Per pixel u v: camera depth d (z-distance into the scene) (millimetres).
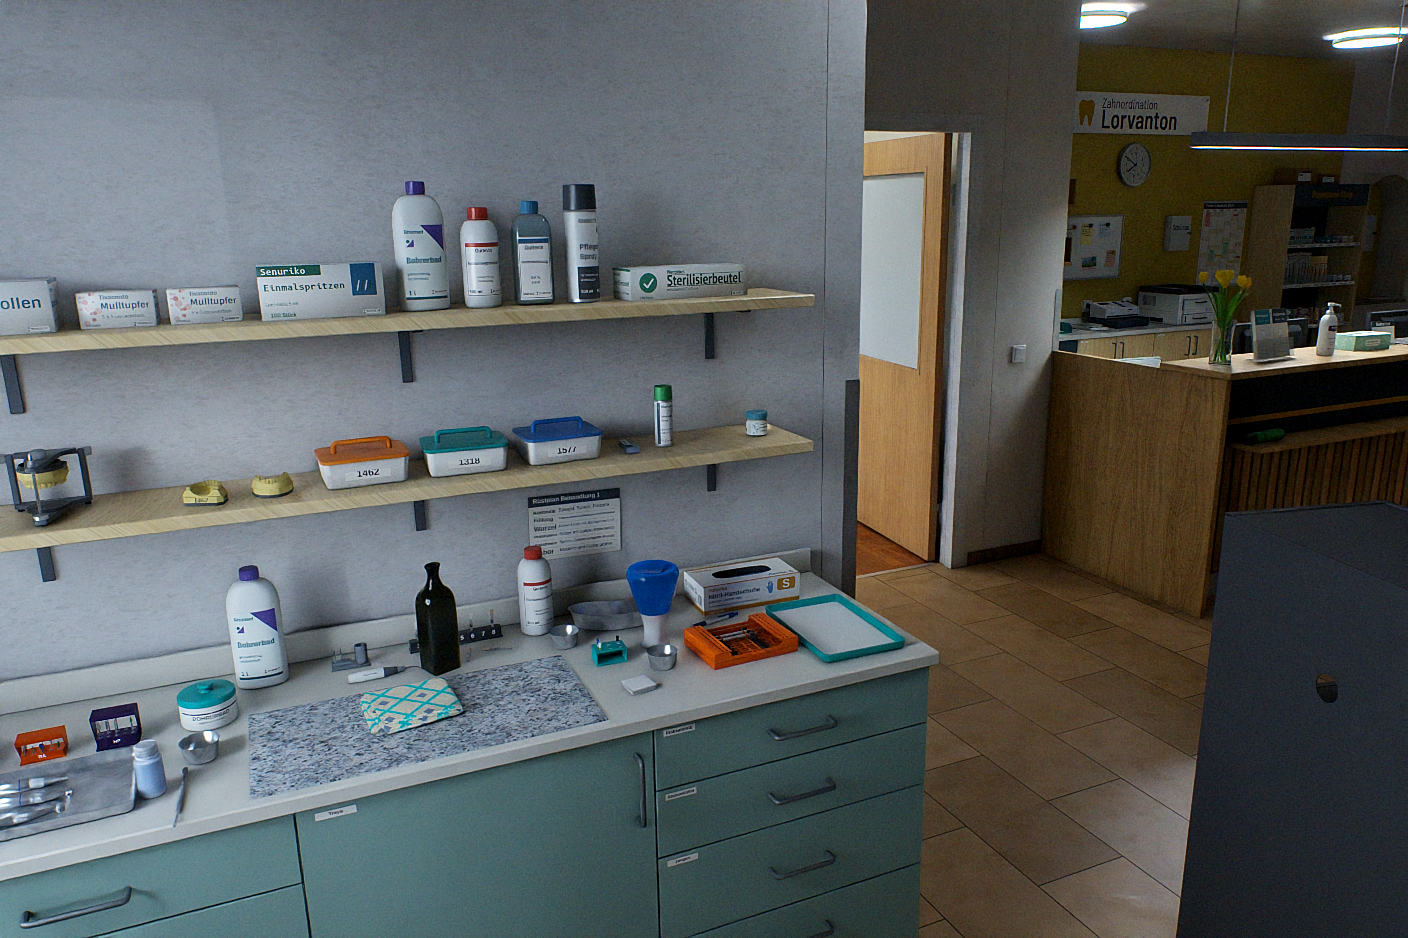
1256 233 7852
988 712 3634
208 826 1521
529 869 1783
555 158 2057
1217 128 7537
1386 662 1661
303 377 1954
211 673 1971
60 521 1691
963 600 4666
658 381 2259
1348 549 1804
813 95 2258
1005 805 3071
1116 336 6976
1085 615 4475
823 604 2278
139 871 1511
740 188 2236
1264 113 7696
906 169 4980
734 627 2141
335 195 1906
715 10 2125
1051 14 4592
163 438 1878
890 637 2097
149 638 1945
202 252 1837
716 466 2366
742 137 2212
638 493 2300
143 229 1792
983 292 4782
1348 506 2054
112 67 1721
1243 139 4729
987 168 4636
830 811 2038
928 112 4445
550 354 2144
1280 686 1899
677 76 2123
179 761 1674
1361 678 1713
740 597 2262
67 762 1644
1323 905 1829
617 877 1863
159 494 1846
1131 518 4702
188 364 1868
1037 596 4700
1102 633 4285
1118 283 7478
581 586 2256
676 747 1852
